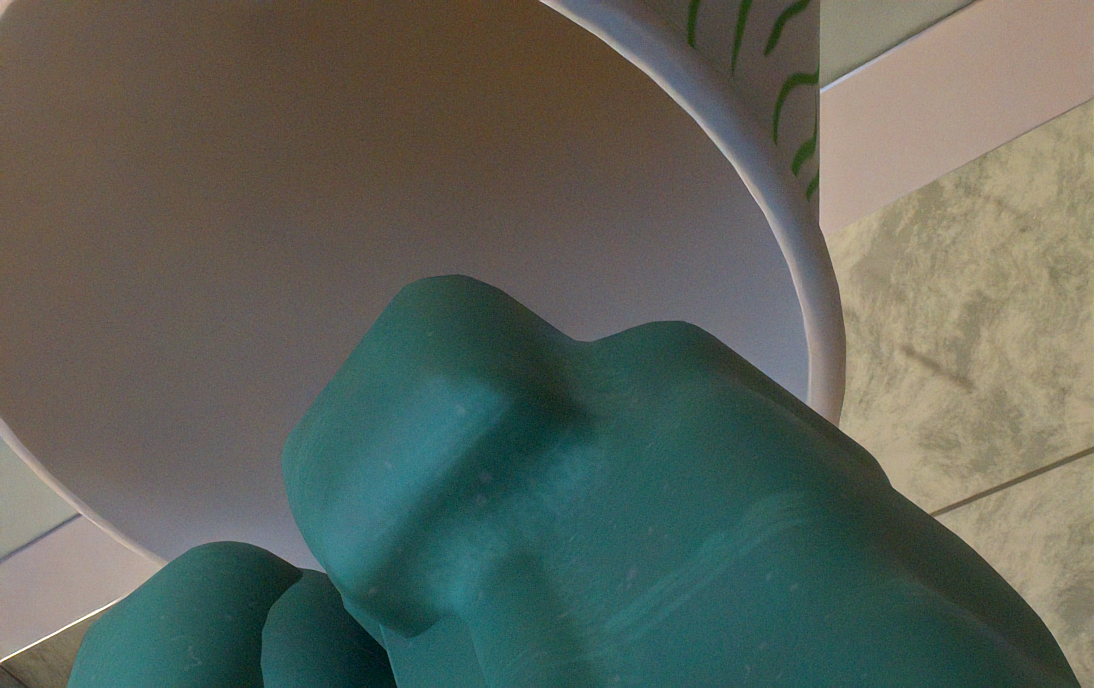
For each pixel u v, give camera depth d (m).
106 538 0.351
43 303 0.167
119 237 0.177
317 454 0.086
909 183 0.255
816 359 0.135
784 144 0.137
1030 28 0.235
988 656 0.057
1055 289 0.944
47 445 0.165
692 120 0.210
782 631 0.065
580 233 0.205
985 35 0.237
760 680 0.064
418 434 0.082
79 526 0.350
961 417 1.016
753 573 0.069
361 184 0.205
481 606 0.080
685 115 0.212
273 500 0.178
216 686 0.091
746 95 0.132
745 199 0.188
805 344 0.148
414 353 0.085
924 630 0.059
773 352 0.162
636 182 0.207
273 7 0.202
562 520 0.082
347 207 0.202
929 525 0.077
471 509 0.082
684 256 0.192
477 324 0.086
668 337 0.087
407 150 0.211
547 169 0.213
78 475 0.167
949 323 0.974
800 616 0.065
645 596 0.073
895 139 0.251
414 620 0.084
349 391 0.087
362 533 0.083
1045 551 1.070
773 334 0.164
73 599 0.367
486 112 0.219
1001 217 0.922
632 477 0.079
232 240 0.190
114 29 0.171
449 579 0.083
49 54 0.159
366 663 0.094
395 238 0.203
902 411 1.023
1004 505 1.053
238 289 0.188
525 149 0.216
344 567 0.083
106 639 0.096
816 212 0.146
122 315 0.176
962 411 1.013
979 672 0.056
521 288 0.200
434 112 0.216
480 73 0.223
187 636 0.092
